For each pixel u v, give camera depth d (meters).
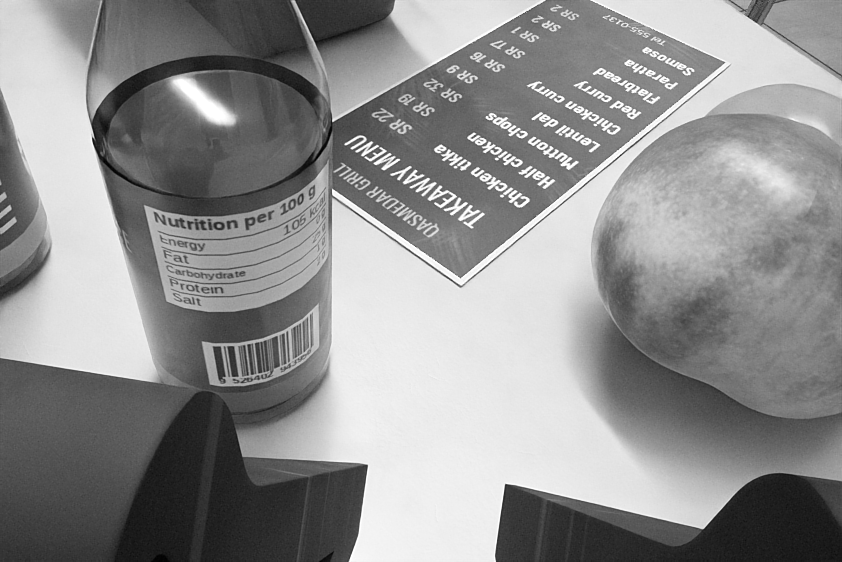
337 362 0.253
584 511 0.080
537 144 0.336
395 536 0.215
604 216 0.240
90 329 0.255
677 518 0.225
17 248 0.254
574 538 0.078
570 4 0.420
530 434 0.240
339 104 0.348
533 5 0.417
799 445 0.245
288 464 0.086
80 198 0.296
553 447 0.238
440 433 0.238
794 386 0.214
